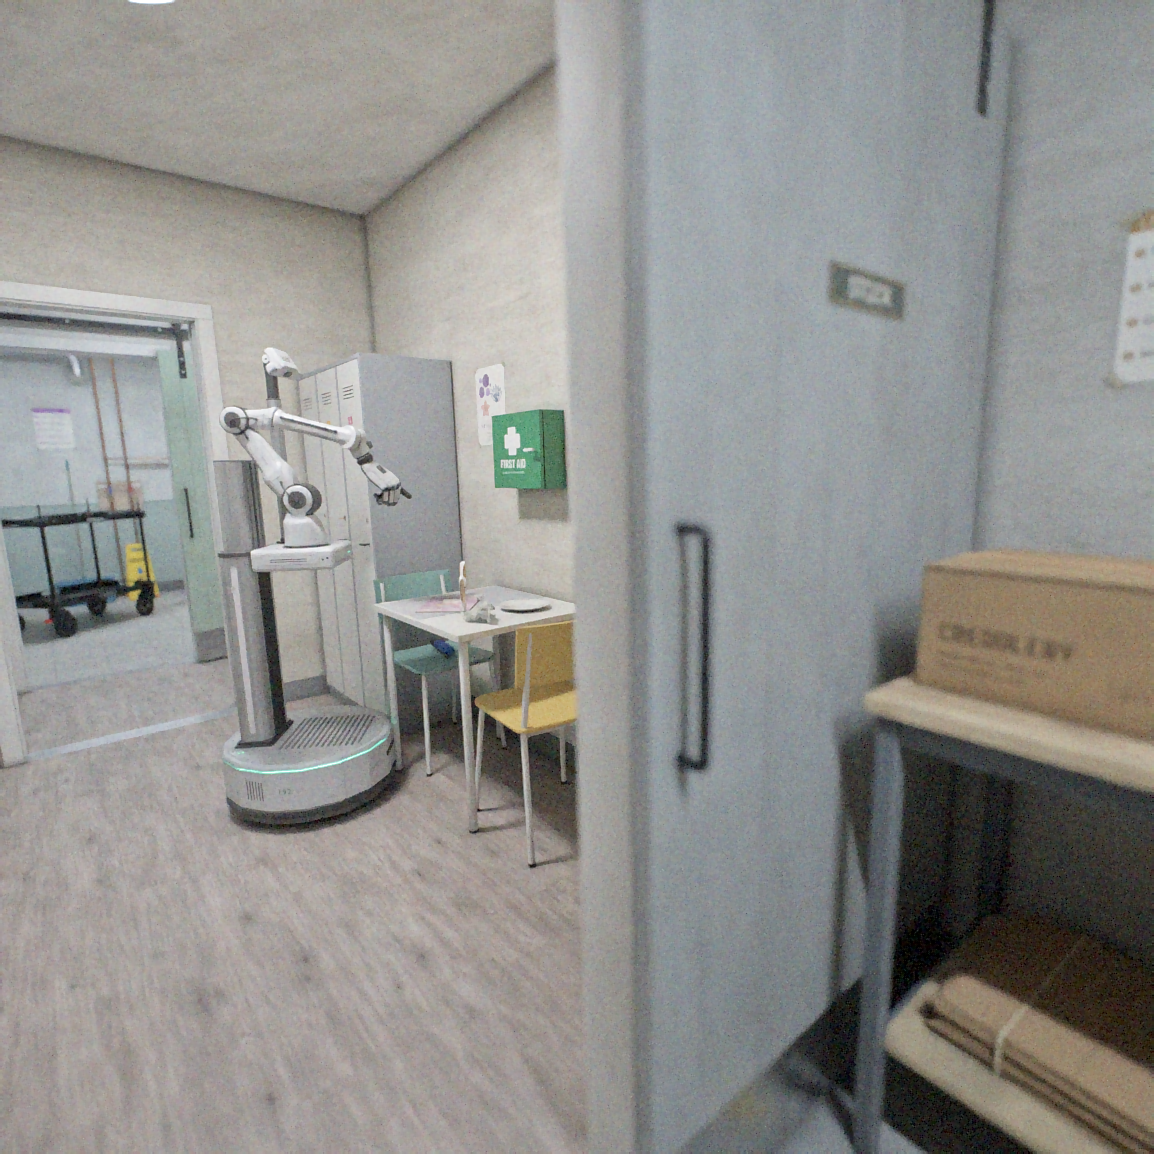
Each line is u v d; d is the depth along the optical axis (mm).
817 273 976
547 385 2609
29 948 1828
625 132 765
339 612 3525
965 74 1186
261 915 1940
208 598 4563
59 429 6738
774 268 912
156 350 4227
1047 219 1301
